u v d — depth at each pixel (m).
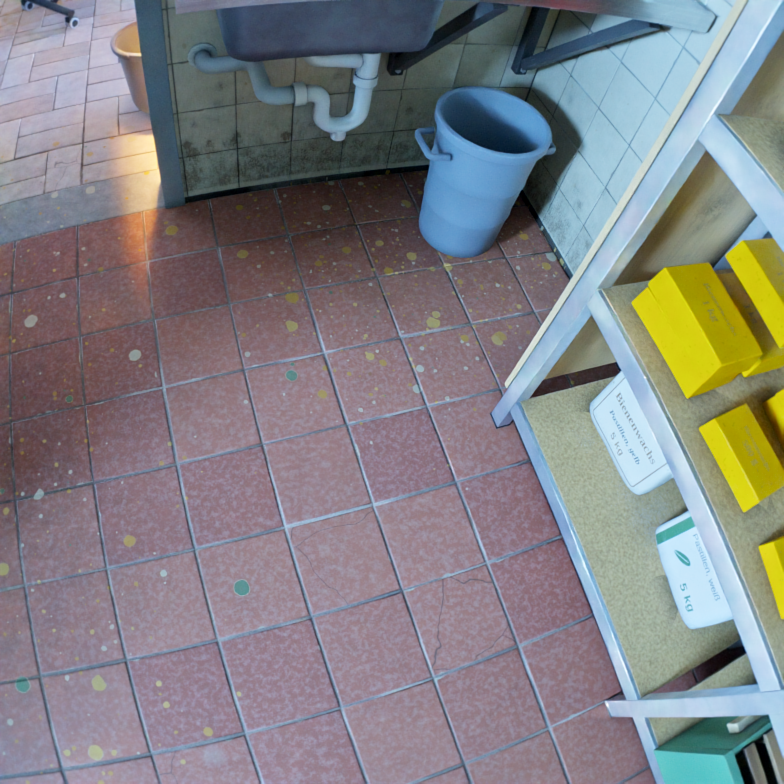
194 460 1.278
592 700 1.156
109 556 1.141
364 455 1.350
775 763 0.788
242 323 1.459
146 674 1.044
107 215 1.558
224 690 1.060
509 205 1.513
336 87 1.439
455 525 1.305
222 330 1.441
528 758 1.080
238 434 1.322
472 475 1.369
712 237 1.006
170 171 1.483
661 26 1.086
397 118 1.604
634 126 1.278
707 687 1.063
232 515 1.234
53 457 1.215
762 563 0.761
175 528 1.198
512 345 1.560
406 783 1.026
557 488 1.233
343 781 1.011
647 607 1.134
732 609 0.761
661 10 0.891
